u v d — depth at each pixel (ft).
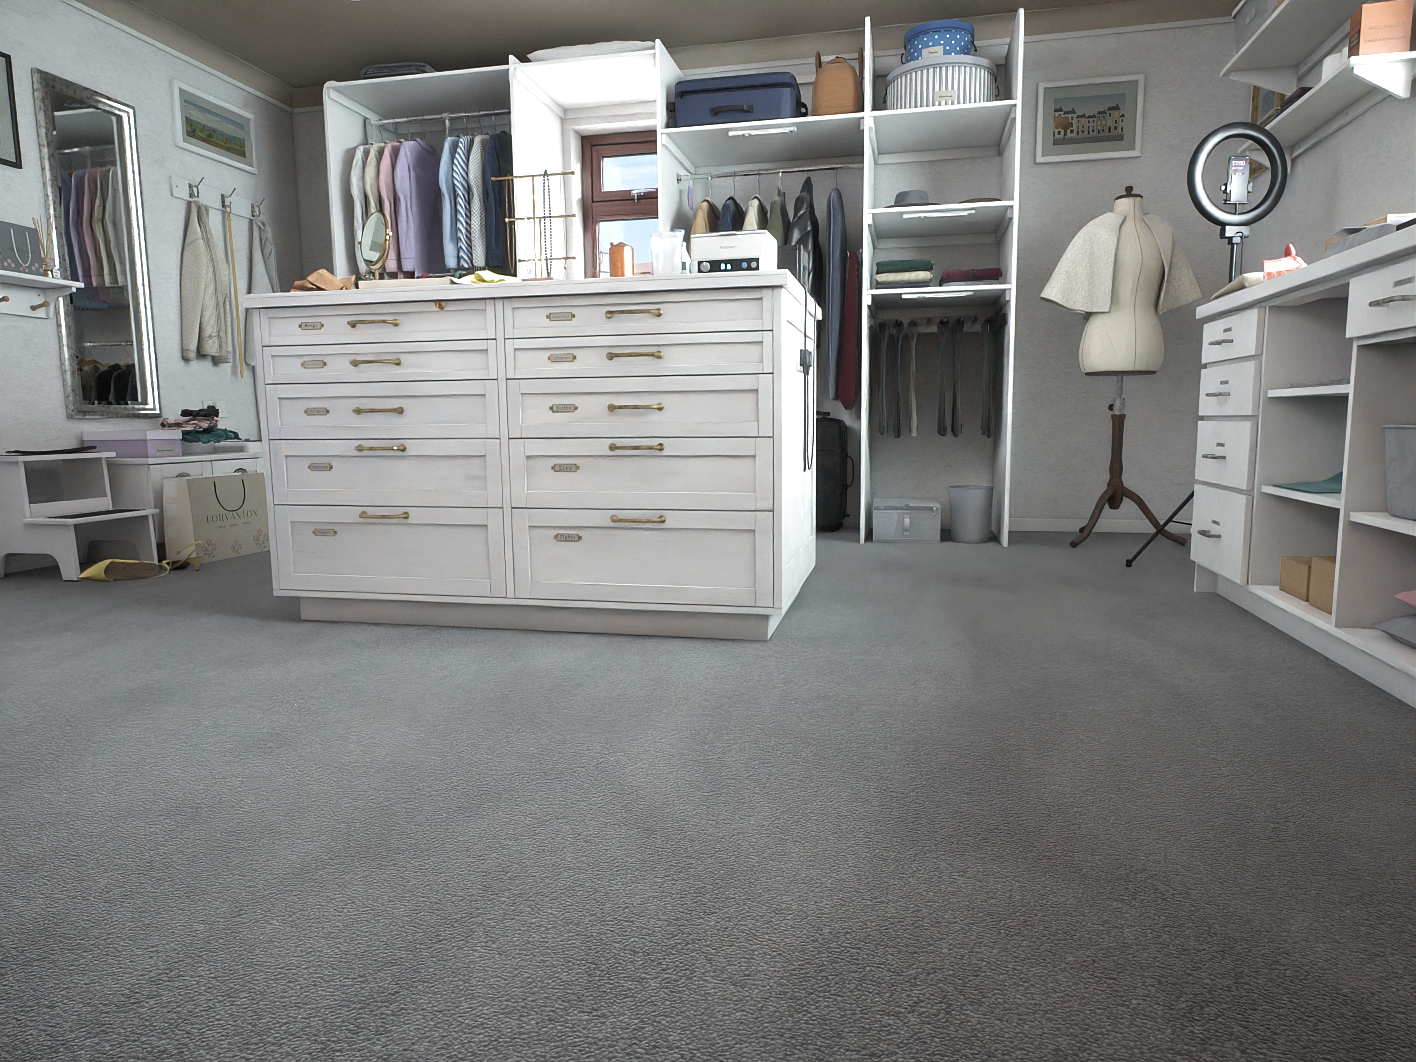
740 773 4.679
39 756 5.021
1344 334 7.432
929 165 14.012
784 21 13.437
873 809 4.234
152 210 13.334
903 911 3.360
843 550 12.437
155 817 4.228
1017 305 13.987
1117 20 13.141
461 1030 2.729
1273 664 6.598
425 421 7.730
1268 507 7.721
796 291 7.362
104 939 3.231
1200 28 12.973
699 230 13.119
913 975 2.975
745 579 7.281
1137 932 3.208
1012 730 5.275
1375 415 6.037
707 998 2.868
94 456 11.429
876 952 3.105
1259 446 7.677
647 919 3.324
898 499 14.105
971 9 13.103
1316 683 6.126
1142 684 6.144
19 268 10.909
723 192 14.761
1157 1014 2.769
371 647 7.366
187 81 13.932
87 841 3.991
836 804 4.293
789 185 14.515
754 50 14.268
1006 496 12.530
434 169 15.018
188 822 4.171
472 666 6.766
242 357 14.936
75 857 3.845
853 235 14.395
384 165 14.115
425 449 7.743
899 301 13.453
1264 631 7.595
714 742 5.130
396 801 4.378
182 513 11.754
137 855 3.857
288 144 16.193
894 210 12.381
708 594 7.346
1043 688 6.077
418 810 4.274
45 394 11.739
